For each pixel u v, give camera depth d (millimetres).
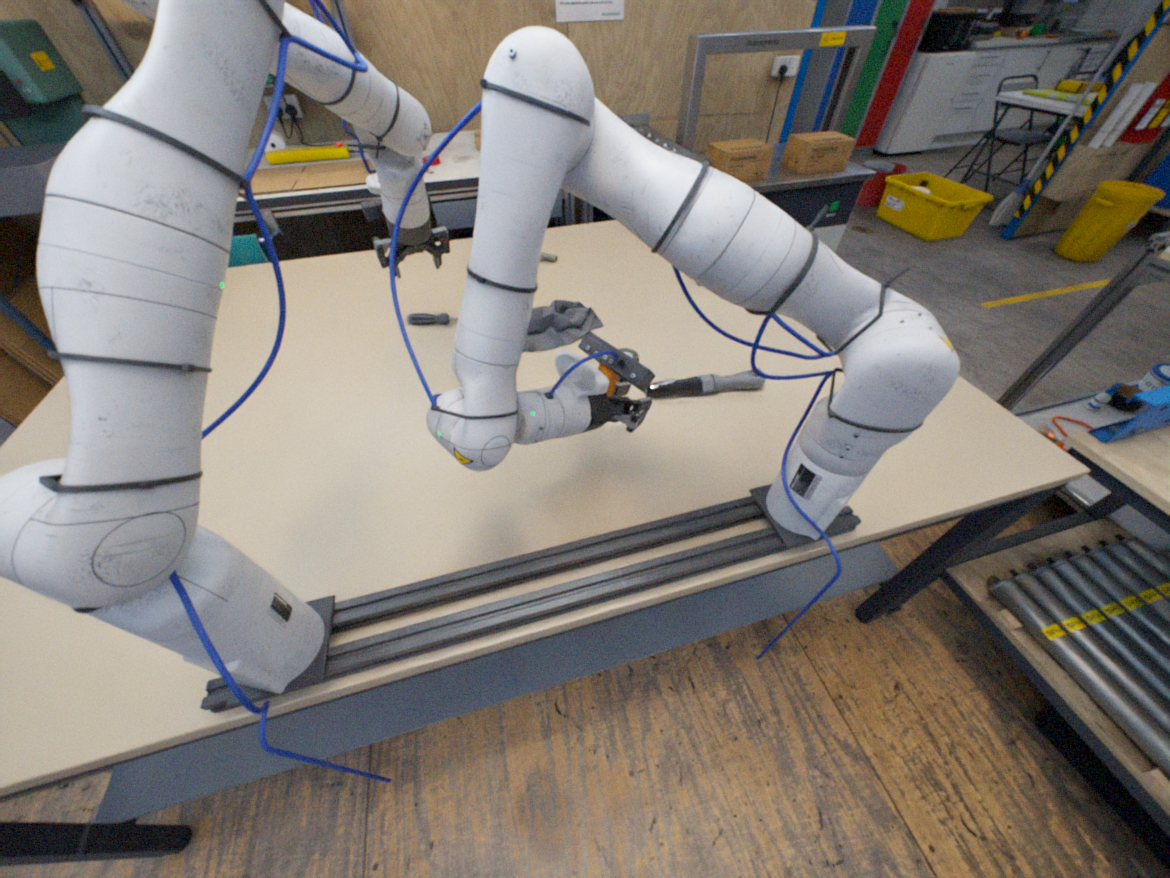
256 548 656
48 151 1365
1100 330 2304
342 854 954
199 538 396
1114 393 1529
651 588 601
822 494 549
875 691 1157
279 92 332
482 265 383
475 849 957
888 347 402
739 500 668
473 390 426
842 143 1812
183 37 269
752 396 878
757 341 445
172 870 941
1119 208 2607
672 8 1854
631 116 1971
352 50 441
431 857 949
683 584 607
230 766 882
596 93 1995
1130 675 862
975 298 2550
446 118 1910
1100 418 1501
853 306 444
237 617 404
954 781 1026
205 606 373
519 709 1140
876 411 441
